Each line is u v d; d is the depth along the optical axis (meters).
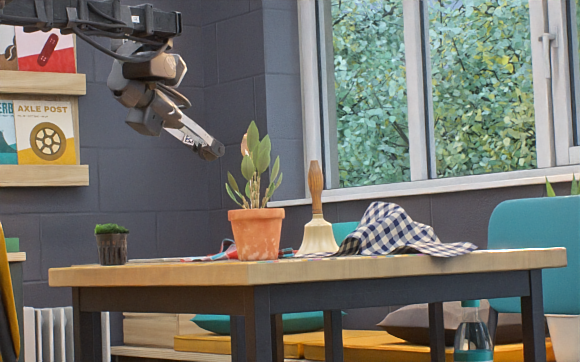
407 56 4.337
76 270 2.125
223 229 4.924
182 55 4.995
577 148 3.767
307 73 4.777
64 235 4.672
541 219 2.510
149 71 2.060
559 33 3.823
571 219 2.450
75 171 4.631
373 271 1.849
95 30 1.968
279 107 4.732
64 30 1.973
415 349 3.388
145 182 4.867
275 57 4.739
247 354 1.782
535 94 3.879
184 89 4.989
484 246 3.818
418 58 4.312
